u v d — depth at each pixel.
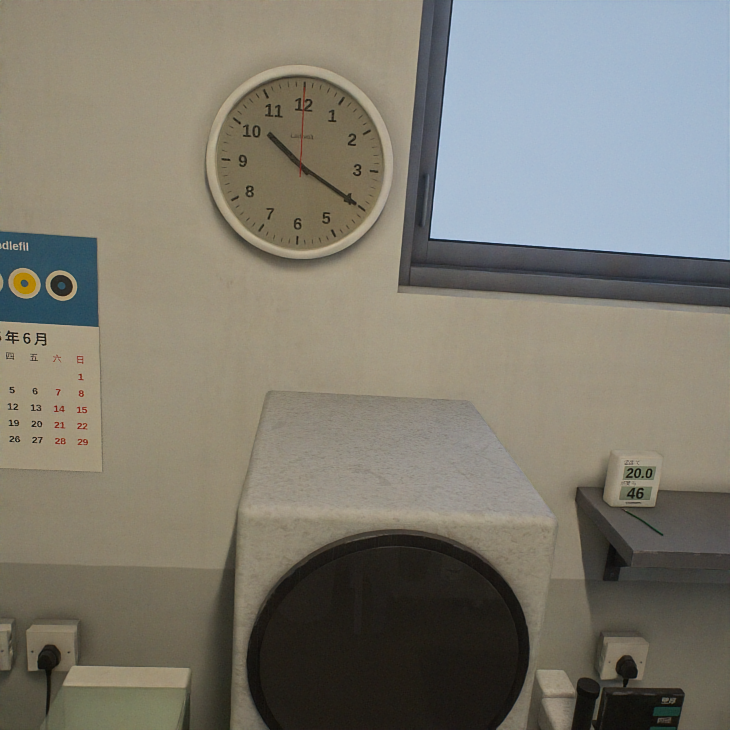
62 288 1.137
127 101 1.073
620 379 1.251
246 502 0.735
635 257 1.350
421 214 1.273
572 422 1.266
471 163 1.292
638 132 1.299
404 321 1.195
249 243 1.142
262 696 0.767
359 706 0.780
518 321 1.209
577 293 1.316
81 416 1.195
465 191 1.304
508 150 1.291
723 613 1.397
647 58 1.266
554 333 1.219
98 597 1.289
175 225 1.126
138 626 1.310
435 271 1.286
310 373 1.207
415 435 0.980
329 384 1.214
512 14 1.230
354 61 1.082
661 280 1.344
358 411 1.068
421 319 1.196
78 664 1.322
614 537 1.135
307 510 0.731
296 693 0.769
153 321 1.164
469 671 0.778
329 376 1.210
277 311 1.174
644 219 1.342
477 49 1.241
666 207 1.339
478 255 1.327
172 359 1.183
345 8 1.061
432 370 1.221
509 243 1.336
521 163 1.298
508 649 0.774
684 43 1.264
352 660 0.763
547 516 0.757
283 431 0.955
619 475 1.202
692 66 1.275
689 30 1.259
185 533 1.268
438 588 0.748
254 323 1.177
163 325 1.167
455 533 0.745
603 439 1.279
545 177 1.308
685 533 1.139
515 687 0.788
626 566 1.290
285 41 1.067
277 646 0.752
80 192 1.103
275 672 0.760
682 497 1.285
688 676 1.431
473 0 1.220
